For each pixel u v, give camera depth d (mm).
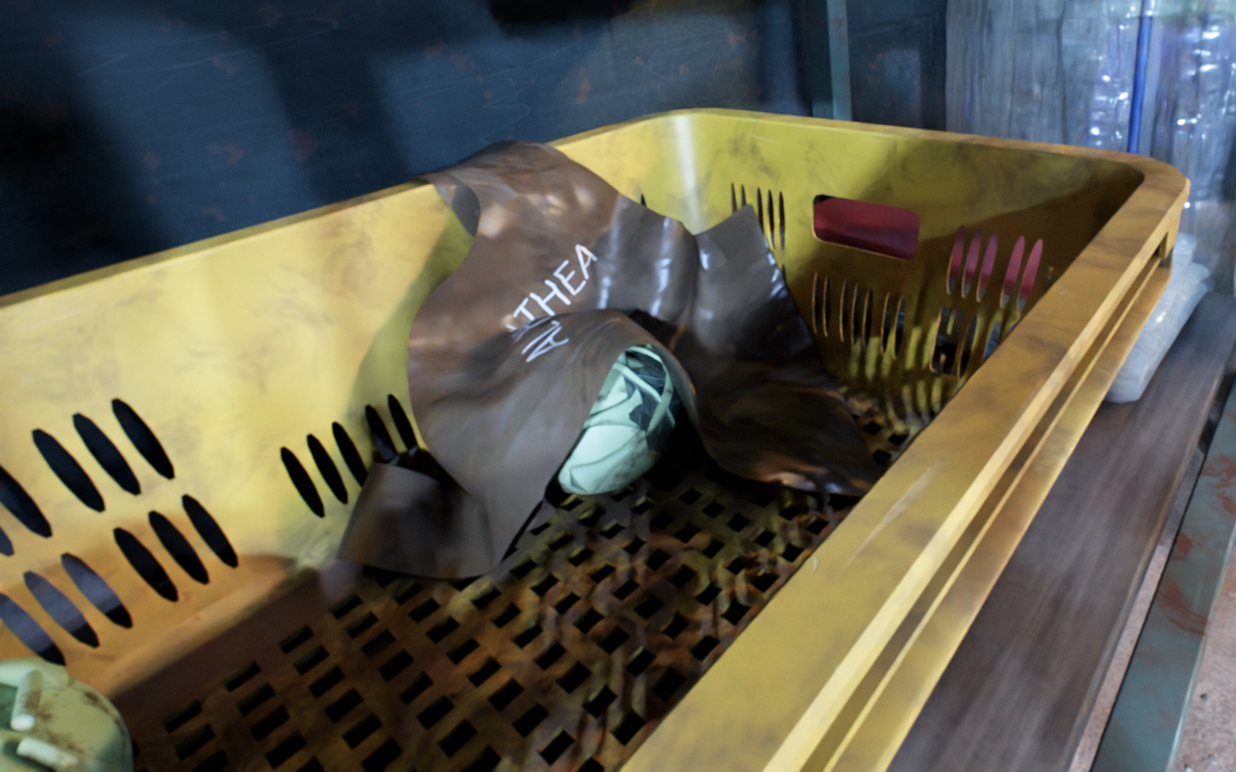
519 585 364
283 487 374
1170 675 330
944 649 173
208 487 351
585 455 376
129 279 330
